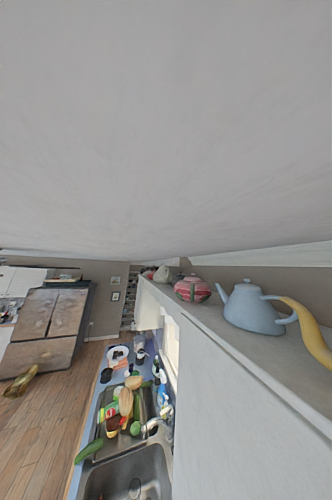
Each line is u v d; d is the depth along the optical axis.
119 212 0.206
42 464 1.065
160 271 0.962
